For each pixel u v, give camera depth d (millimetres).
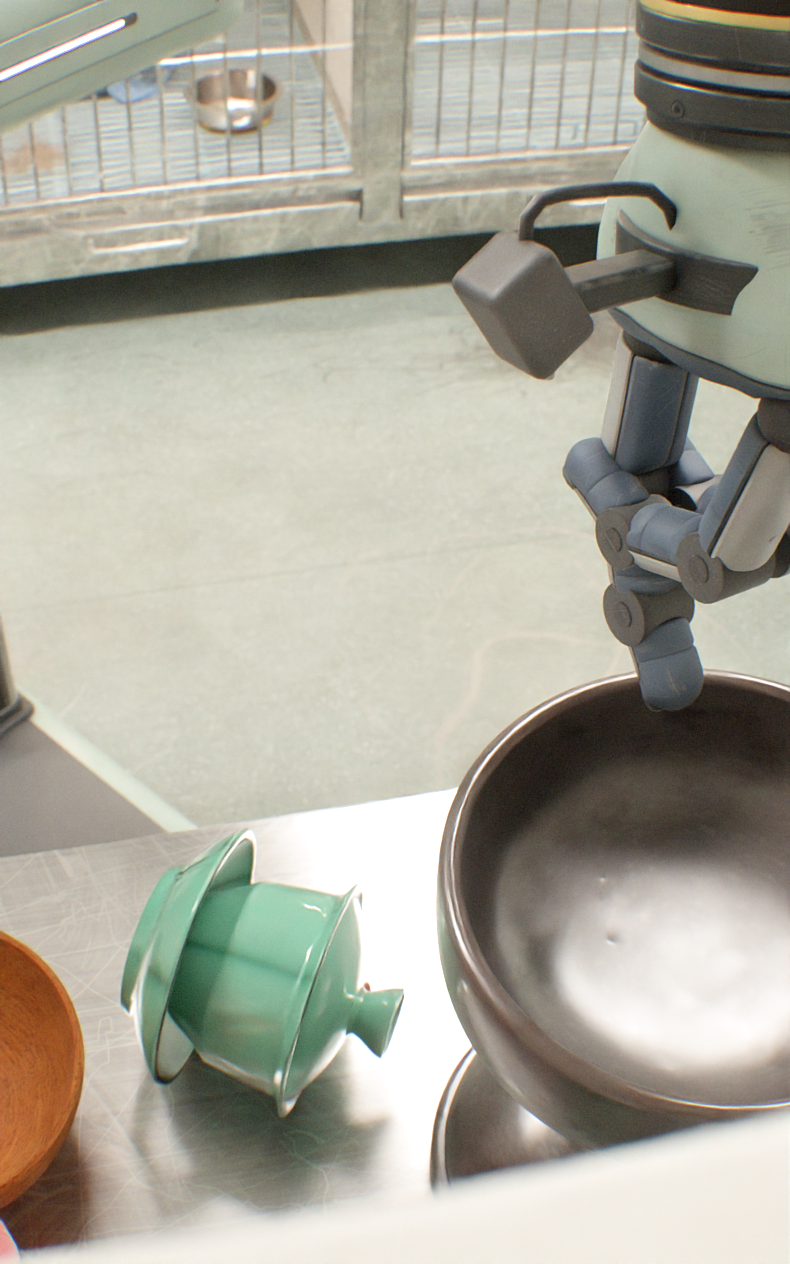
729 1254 62
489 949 455
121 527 2130
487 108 2462
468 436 2276
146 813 1479
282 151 2345
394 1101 578
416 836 662
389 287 2528
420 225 2396
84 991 607
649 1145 394
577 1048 440
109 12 844
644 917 476
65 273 2317
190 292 2509
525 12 2728
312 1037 527
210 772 1851
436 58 2765
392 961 621
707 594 392
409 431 2281
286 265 2566
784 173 332
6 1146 546
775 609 2055
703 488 427
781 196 333
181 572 2074
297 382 2353
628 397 411
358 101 2223
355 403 2322
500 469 2229
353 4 2114
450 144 2373
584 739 486
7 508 2152
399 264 2575
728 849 490
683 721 491
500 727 1908
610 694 477
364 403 2322
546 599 2057
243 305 2486
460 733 1900
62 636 1992
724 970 464
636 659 446
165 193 2261
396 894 642
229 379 2355
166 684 1942
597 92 2510
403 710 1923
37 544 2105
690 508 426
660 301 361
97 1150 560
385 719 1912
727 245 341
